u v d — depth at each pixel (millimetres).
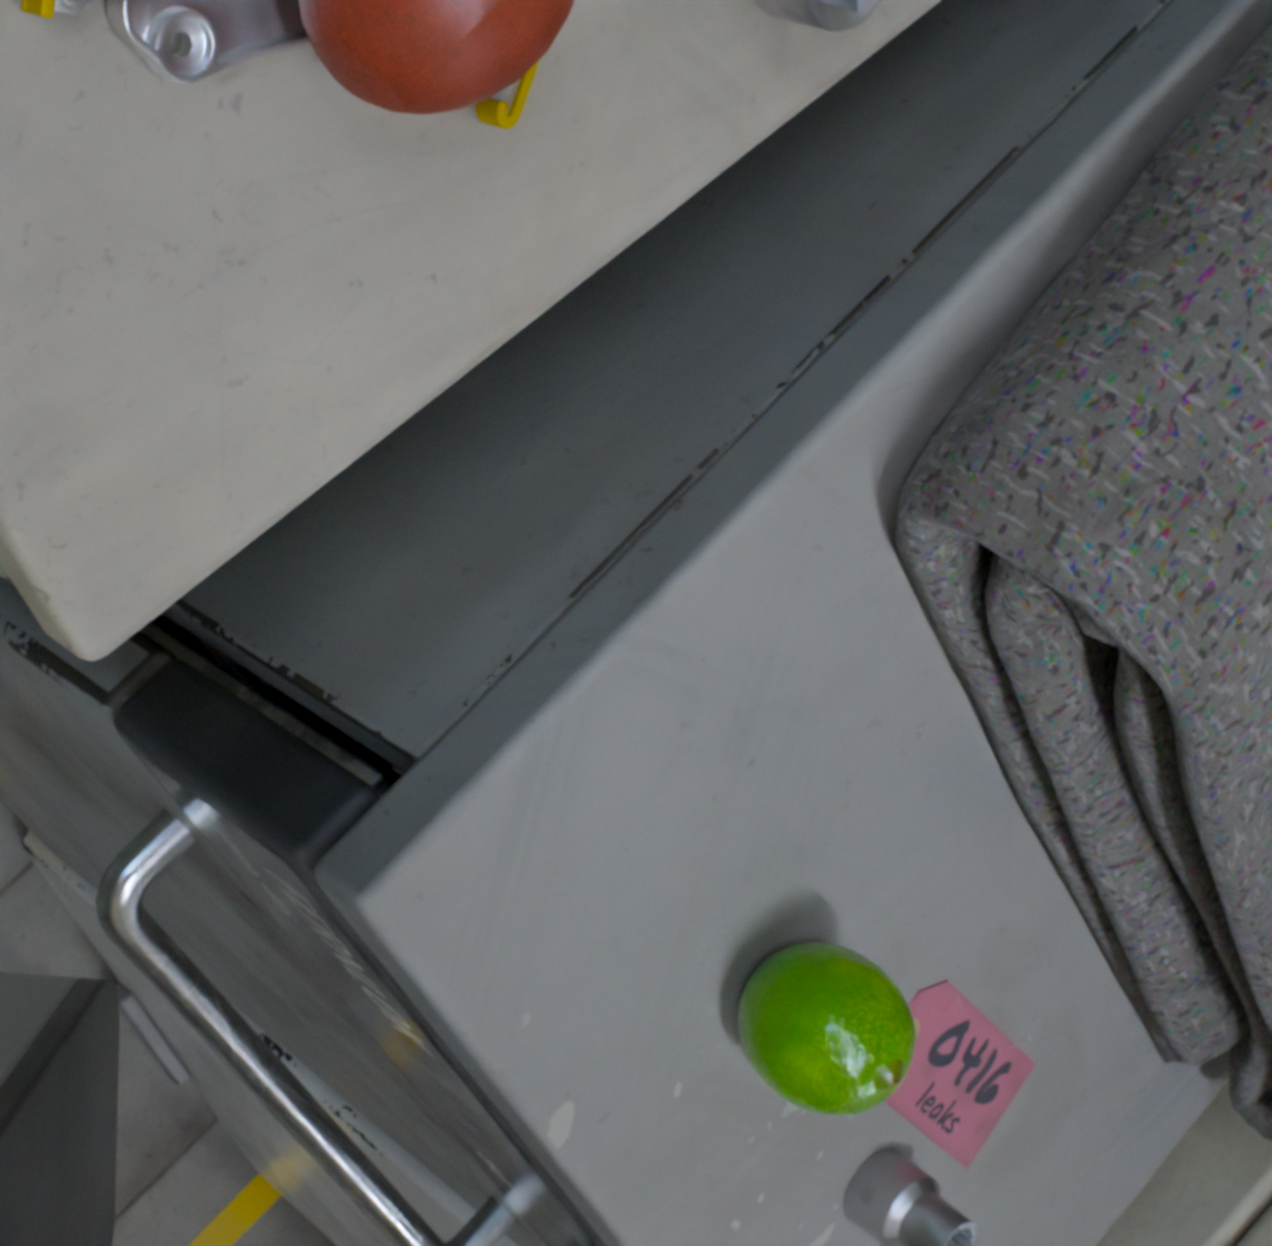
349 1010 841
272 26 522
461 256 585
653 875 709
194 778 700
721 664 697
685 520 689
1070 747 764
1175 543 672
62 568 539
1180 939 860
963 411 704
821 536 708
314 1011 959
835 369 709
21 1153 122
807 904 765
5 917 1591
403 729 677
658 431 725
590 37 589
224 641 743
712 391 728
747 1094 778
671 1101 752
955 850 811
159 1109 1741
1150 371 682
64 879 1504
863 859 777
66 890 1522
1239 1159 1088
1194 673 679
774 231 773
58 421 525
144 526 550
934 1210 820
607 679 667
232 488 563
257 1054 866
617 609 674
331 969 784
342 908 652
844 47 649
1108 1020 920
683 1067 750
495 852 660
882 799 773
